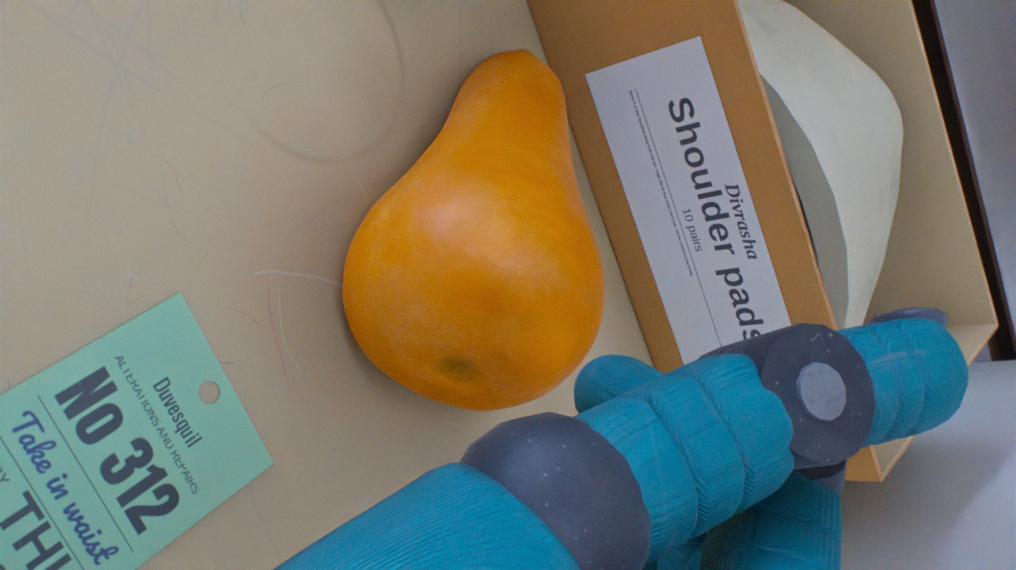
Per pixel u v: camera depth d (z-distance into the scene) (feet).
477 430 1.032
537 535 0.318
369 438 0.939
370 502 0.932
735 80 1.021
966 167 1.712
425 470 0.981
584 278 0.839
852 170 1.132
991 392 1.611
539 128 0.939
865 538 1.305
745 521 0.411
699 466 0.360
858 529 1.332
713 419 0.368
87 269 0.773
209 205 0.850
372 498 0.934
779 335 0.391
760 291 1.100
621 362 0.563
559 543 0.321
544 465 0.336
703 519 0.367
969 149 1.652
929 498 1.351
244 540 0.841
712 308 1.149
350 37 0.970
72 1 0.786
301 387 0.894
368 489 0.932
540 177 0.866
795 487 0.433
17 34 0.755
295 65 0.923
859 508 1.385
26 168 0.749
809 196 1.102
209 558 0.818
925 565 1.203
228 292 0.854
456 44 1.066
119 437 0.776
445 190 0.827
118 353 0.782
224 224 0.857
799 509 0.418
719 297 1.137
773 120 1.017
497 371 0.834
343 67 0.961
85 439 0.758
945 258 1.378
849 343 0.403
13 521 0.717
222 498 0.829
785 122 1.080
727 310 1.137
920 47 1.291
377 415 0.948
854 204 1.128
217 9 0.873
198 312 0.833
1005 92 1.588
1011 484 1.319
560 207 0.846
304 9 0.936
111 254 0.787
